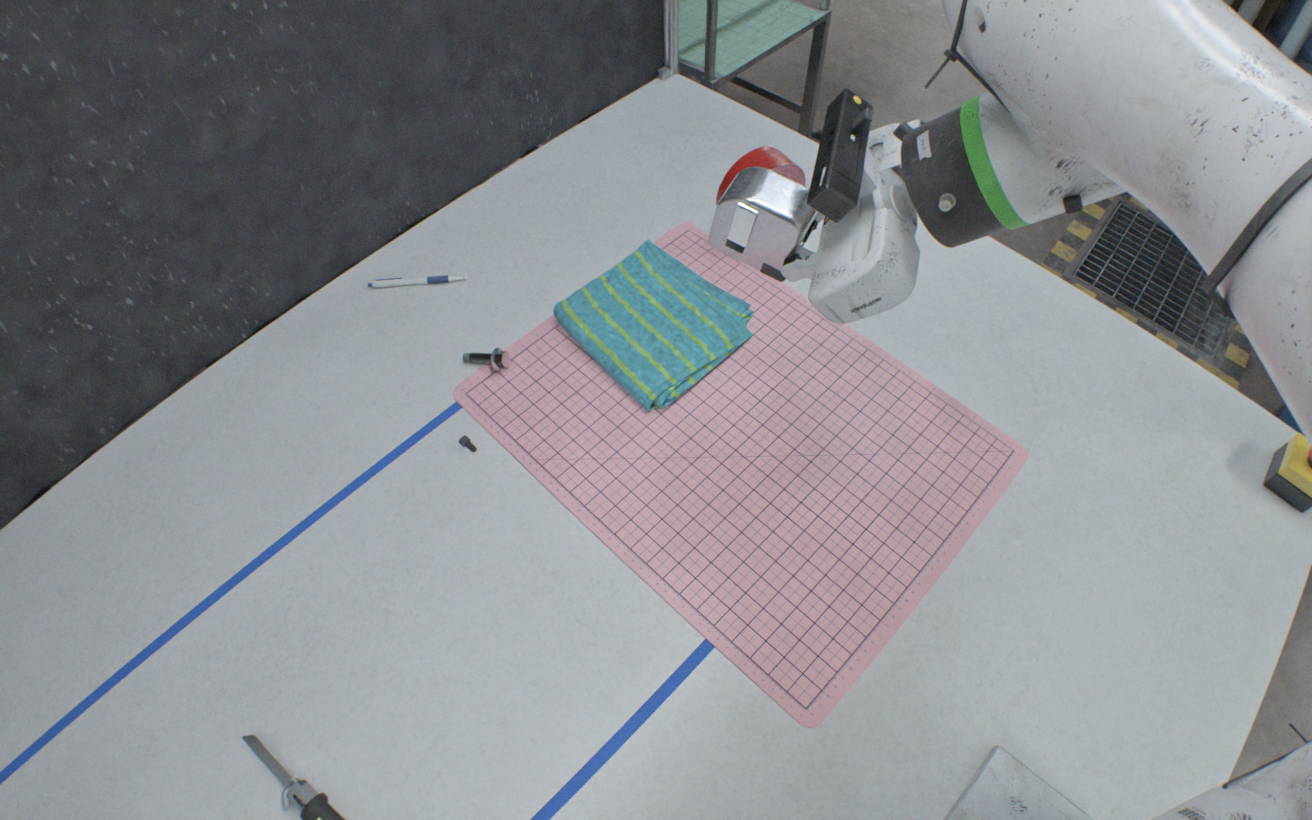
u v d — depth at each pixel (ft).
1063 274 6.673
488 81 3.362
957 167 1.568
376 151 3.139
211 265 2.828
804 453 2.791
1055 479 2.719
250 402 2.970
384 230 3.442
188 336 2.927
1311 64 6.158
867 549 2.567
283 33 2.456
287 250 3.072
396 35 2.830
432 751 2.205
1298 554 2.495
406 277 3.357
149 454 2.828
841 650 2.367
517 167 3.795
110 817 2.031
